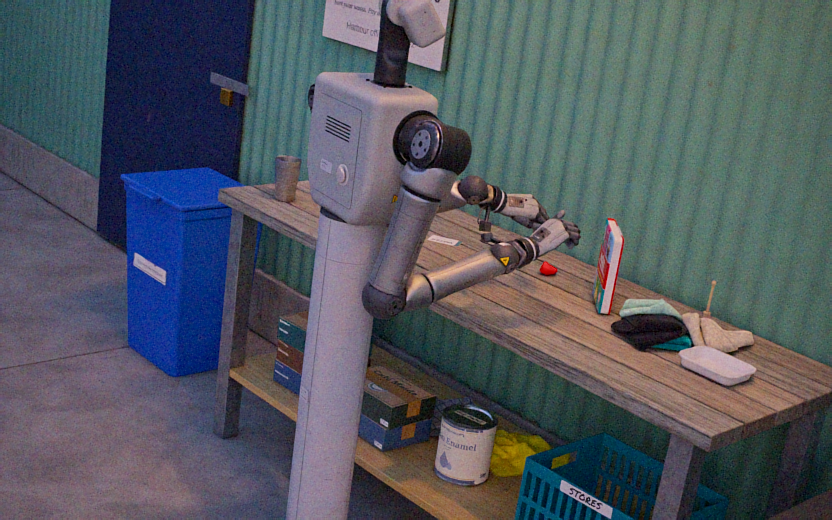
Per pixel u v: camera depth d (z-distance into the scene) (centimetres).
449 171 251.7
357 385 284.1
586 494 283.4
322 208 275.4
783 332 297.5
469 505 315.6
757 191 298.3
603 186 337.0
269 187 375.0
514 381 371.2
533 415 367.7
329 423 284.3
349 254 271.1
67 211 584.5
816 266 289.5
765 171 296.3
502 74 359.4
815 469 295.7
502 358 374.6
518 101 355.9
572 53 339.0
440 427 355.3
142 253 426.6
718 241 308.8
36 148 603.4
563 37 341.7
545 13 346.0
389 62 264.3
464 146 251.2
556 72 345.7
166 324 421.5
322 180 273.4
